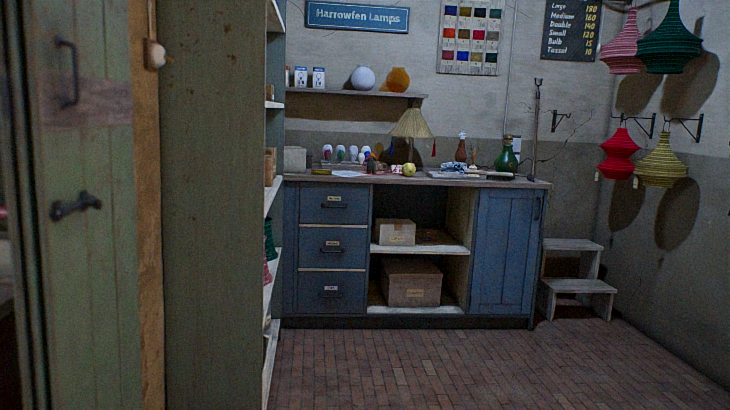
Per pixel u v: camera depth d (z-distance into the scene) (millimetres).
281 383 2198
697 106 2540
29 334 837
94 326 976
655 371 2465
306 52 3031
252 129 1430
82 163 910
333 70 3066
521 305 2827
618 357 2594
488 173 2707
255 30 1381
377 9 3009
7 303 956
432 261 3323
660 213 2787
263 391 1701
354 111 3125
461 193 2933
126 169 1112
